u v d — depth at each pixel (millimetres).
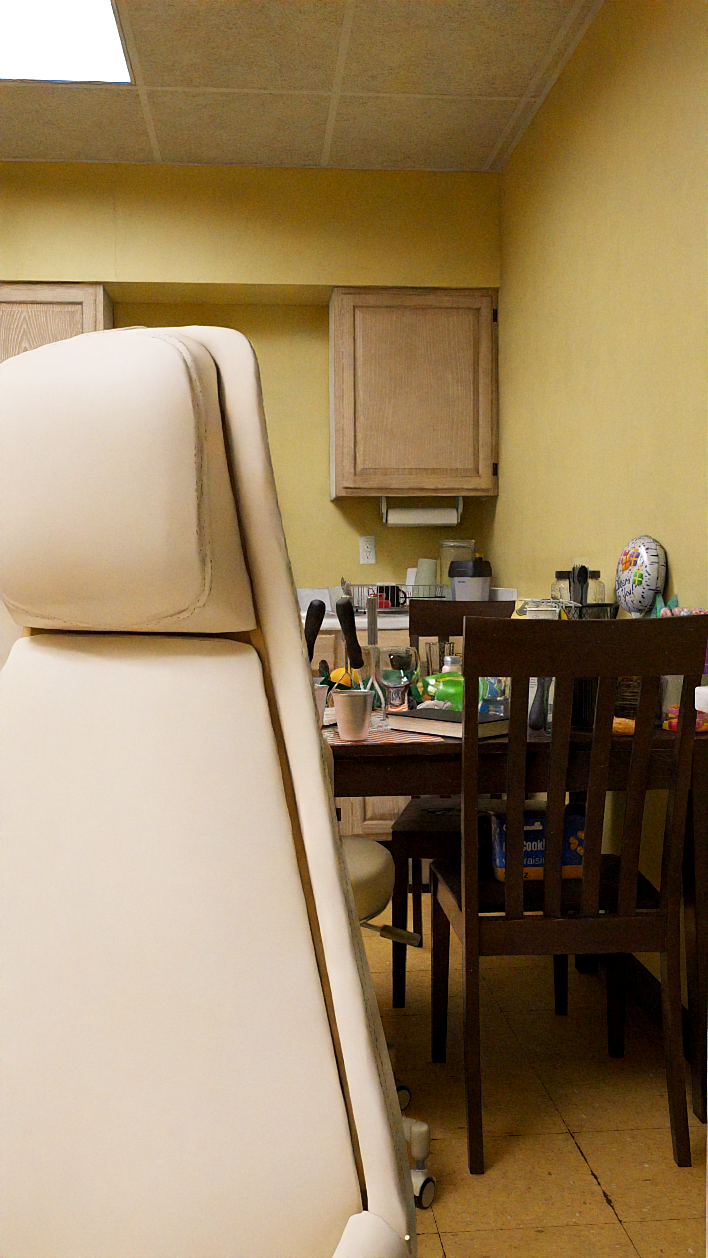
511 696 1984
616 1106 2296
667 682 2378
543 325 3720
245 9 3078
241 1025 816
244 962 831
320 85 3560
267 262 4277
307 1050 801
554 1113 2268
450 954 3217
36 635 1022
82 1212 839
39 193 4193
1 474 936
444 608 3268
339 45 3292
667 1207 1930
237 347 878
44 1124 869
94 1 3034
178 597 886
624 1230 1864
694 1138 2164
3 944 931
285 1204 770
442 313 4357
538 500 3811
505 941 2092
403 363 4349
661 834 2684
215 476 872
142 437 864
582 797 3002
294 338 4630
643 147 2754
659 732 2239
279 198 4269
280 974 823
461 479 4389
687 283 2485
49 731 963
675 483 2569
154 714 915
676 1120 2071
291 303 4595
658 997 2708
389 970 3091
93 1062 861
